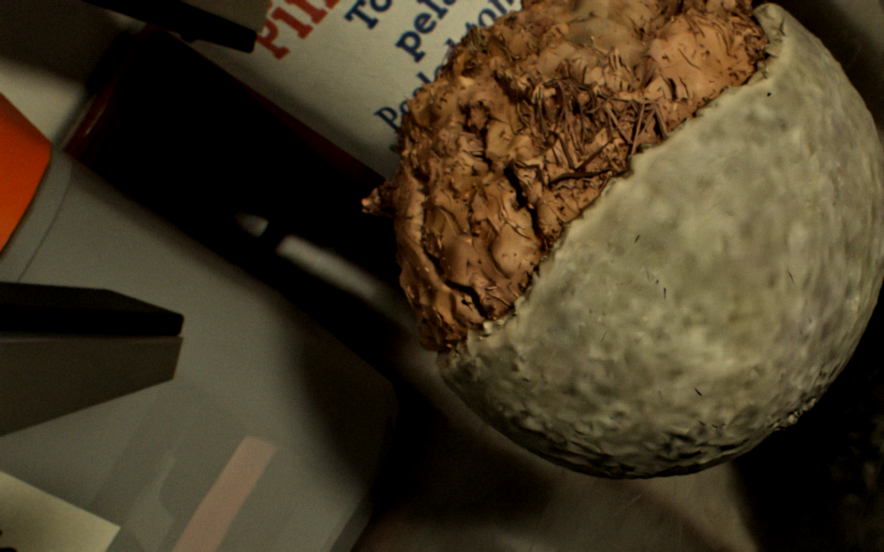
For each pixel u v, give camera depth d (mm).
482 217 207
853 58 296
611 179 200
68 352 119
